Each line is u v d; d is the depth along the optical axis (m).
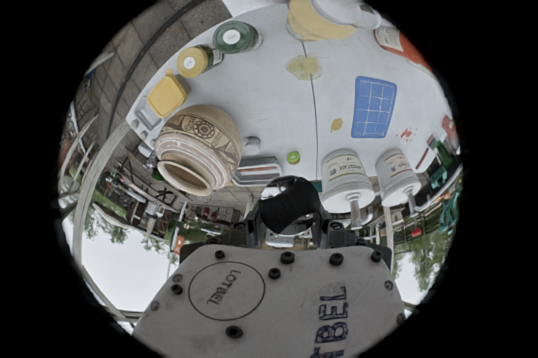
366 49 0.116
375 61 0.130
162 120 0.381
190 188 0.381
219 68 0.259
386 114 0.246
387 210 1.501
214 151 0.268
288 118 0.385
